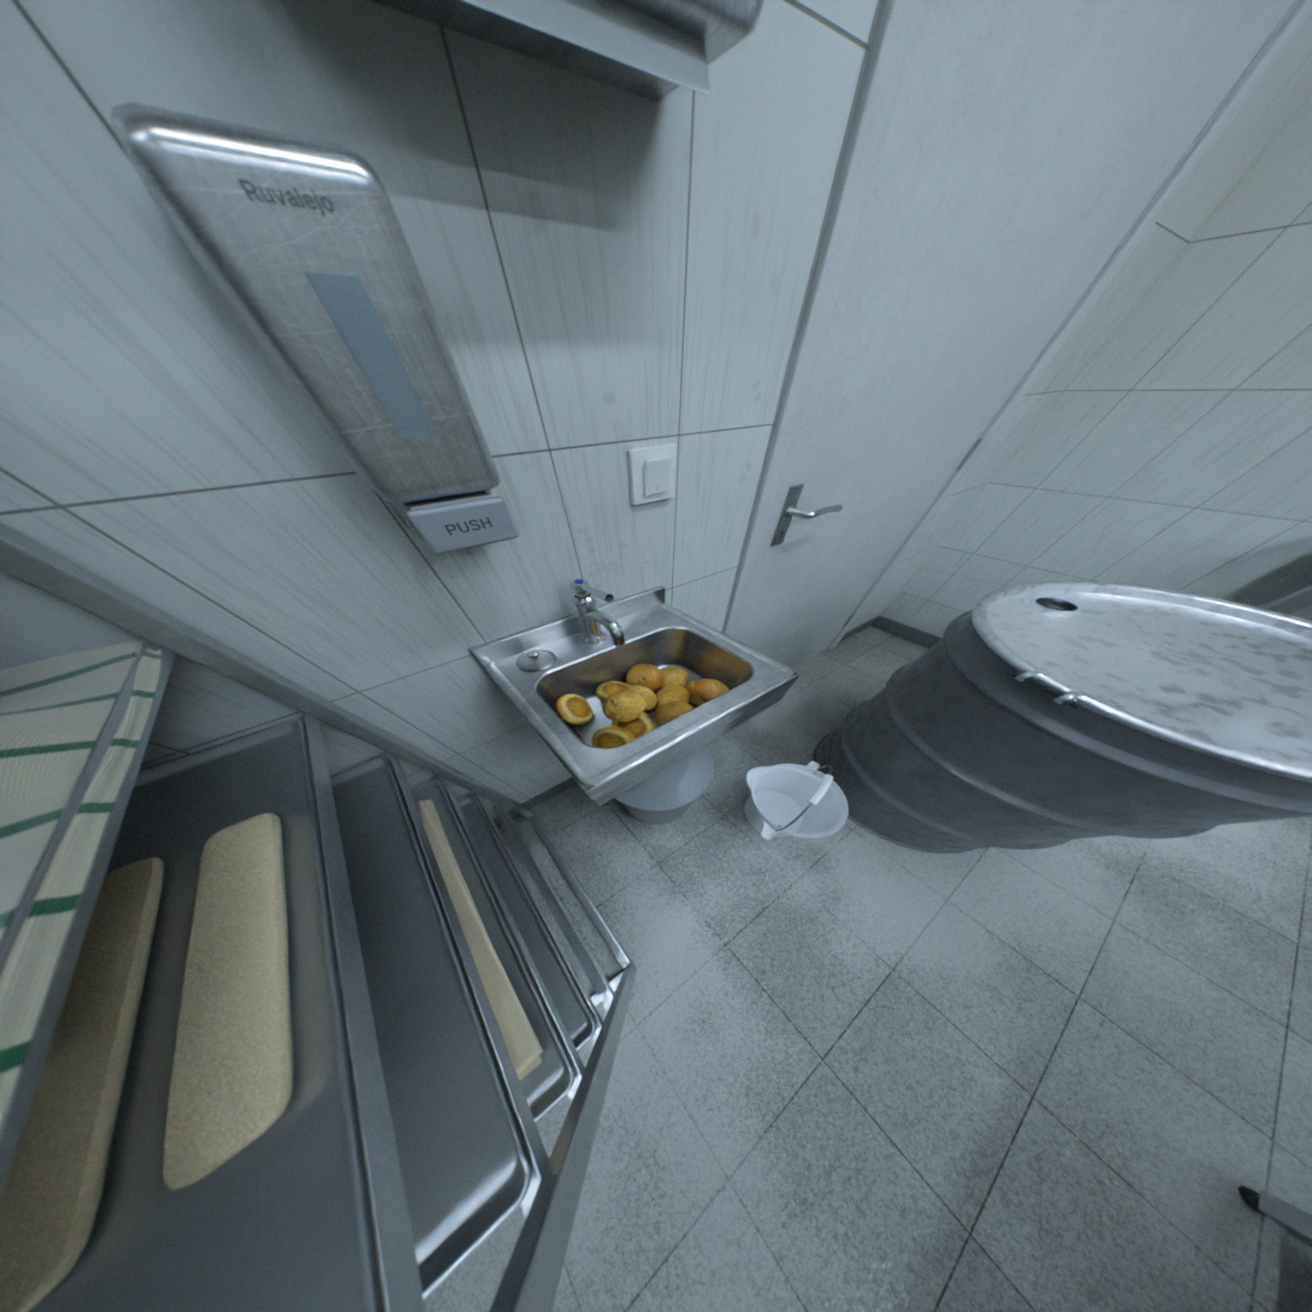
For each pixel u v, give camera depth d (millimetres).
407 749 567
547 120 231
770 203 326
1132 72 424
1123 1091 684
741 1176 623
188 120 144
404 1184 262
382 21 183
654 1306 538
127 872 290
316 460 289
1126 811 545
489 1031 310
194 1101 195
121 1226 173
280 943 252
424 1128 281
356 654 433
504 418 337
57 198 173
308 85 184
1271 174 690
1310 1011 761
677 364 387
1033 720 531
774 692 515
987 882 969
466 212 240
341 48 182
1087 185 513
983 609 650
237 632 348
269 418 260
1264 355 794
